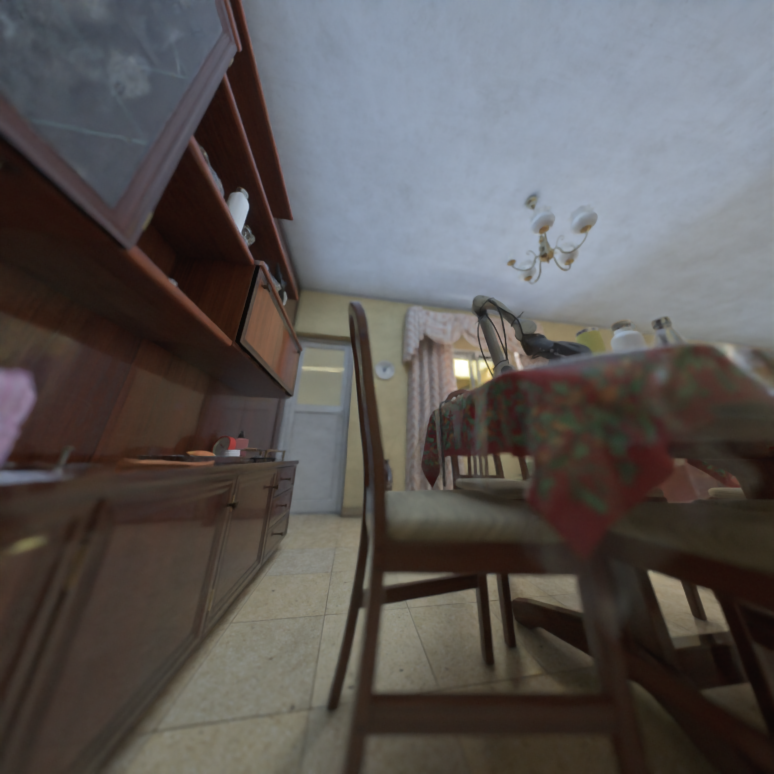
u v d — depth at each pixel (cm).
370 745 46.2
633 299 302.8
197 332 77.7
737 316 333.4
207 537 63.2
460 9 109.6
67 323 61.7
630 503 29.9
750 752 31.0
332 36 117.3
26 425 55.3
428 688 57.9
